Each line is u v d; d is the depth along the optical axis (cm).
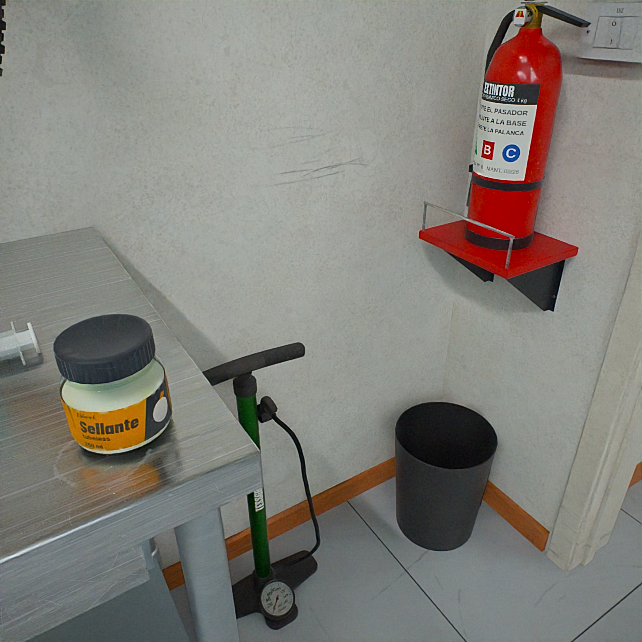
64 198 82.1
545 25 99.8
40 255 74.3
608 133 95.3
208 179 92.8
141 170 86.3
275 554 136.9
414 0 99.3
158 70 81.6
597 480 117.5
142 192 87.9
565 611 123.4
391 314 131.1
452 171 122.1
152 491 38.0
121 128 82.2
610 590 127.7
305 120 97.8
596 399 110.7
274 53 89.8
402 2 98.2
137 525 38.0
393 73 103.4
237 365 95.9
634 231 96.0
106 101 79.7
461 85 113.3
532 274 107.4
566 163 103.7
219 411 45.4
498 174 98.8
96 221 85.9
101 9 74.7
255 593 126.1
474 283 133.1
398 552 137.1
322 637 118.8
